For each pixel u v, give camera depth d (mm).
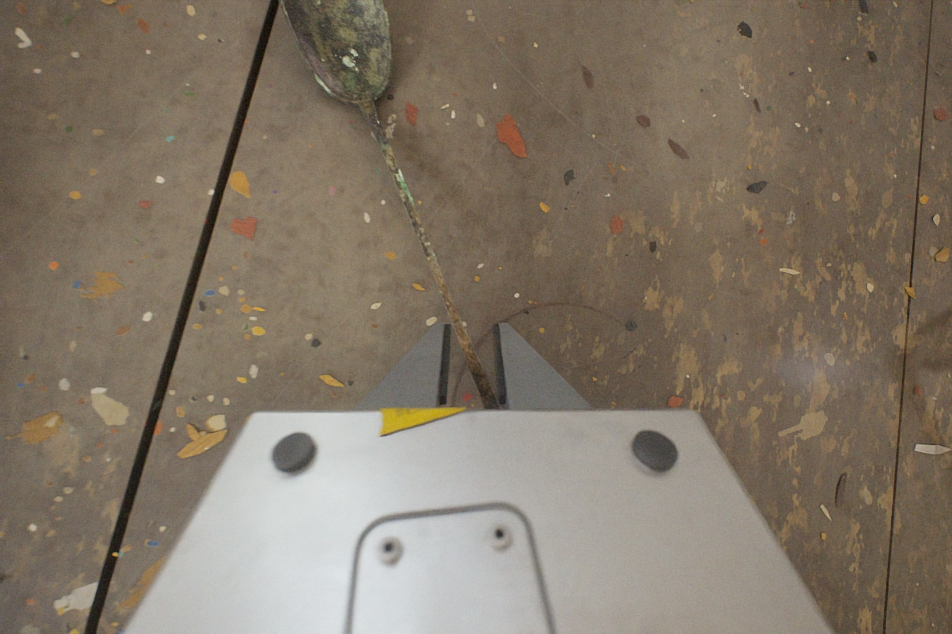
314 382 132
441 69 148
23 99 125
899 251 175
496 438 56
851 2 183
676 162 161
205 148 133
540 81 154
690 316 156
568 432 57
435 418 59
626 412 60
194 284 132
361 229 138
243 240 132
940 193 182
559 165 152
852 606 157
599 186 154
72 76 128
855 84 179
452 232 144
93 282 124
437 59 148
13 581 114
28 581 115
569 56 157
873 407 166
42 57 127
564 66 156
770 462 156
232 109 135
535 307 146
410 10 148
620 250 154
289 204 135
